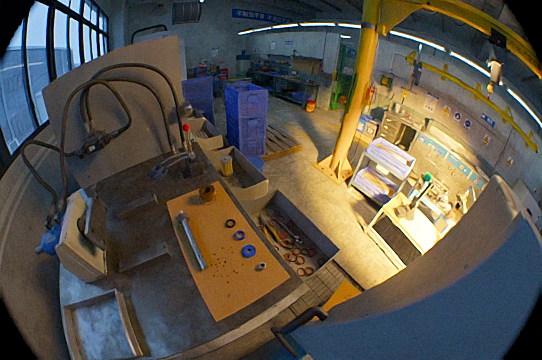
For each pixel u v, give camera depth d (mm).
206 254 439
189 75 5042
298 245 714
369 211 1984
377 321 58
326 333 117
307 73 4991
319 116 4586
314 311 191
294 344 436
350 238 1679
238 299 353
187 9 2262
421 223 1261
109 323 199
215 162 1093
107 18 1828
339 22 2564
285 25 3723
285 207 826
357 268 1404
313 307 197
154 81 578
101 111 471
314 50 4332
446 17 1476
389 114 2756
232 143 2579
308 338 177
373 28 1165
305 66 4895
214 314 314
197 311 314
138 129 652
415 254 1448
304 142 3248
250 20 6084
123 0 1807
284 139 3001
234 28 6008
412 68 2389
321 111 5006
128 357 137
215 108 4252
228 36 6150
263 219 795
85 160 507
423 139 2310
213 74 5515
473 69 2083
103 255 345
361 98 1778
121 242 410
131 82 506
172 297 327
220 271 406
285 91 6109
